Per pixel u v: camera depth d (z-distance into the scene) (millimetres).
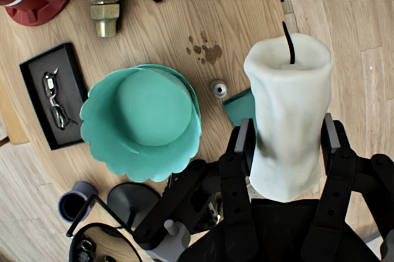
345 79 1124
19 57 411
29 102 449
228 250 72
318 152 128
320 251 59
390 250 56
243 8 374
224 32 392
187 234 103
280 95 99
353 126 1226
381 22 976
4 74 424
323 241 61
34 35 394
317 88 92
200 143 473
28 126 471
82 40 400
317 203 83
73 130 466
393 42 1011
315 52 99
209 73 420
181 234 100
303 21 1026
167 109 444
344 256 60
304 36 106
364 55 1062
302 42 106
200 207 125
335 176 84
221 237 86
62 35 396
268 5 369
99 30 356
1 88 718
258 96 114
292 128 111
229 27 388
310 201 85
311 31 1042
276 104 102
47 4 361
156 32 395
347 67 1097
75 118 456
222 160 124
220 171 117
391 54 1040
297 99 97
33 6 340
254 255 67
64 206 454
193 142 375
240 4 371
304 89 92
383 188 74
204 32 392
